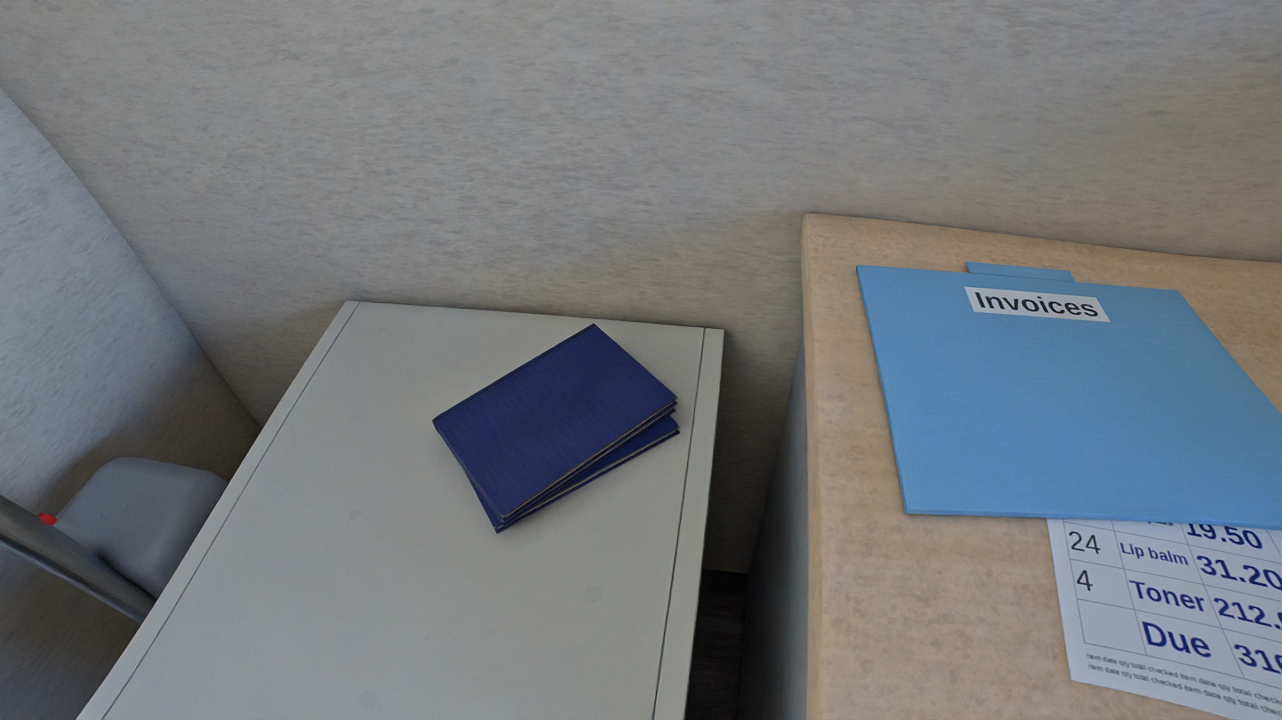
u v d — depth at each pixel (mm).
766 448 830
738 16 443
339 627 459
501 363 649
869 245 519
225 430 949
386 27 486
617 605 470
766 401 761
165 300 807
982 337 431
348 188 621
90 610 722
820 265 502
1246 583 301
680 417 592
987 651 289
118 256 725
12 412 619
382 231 658
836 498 356
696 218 587
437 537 514
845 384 415
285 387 922
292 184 626
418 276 700
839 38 441
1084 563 315
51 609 675
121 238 726
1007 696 273
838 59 453
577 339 622
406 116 549
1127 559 314
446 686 429
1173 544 318
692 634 452
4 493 619
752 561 1043
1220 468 343
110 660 752
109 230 708
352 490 548
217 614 465
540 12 463
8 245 602
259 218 670
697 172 550
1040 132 459
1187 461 348
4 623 631
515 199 603
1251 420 368
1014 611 301
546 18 466
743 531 1002
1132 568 310
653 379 582
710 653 1112
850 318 458
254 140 590
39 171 623
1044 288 467
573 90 510
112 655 755
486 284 693
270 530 520
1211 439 359
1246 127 424
